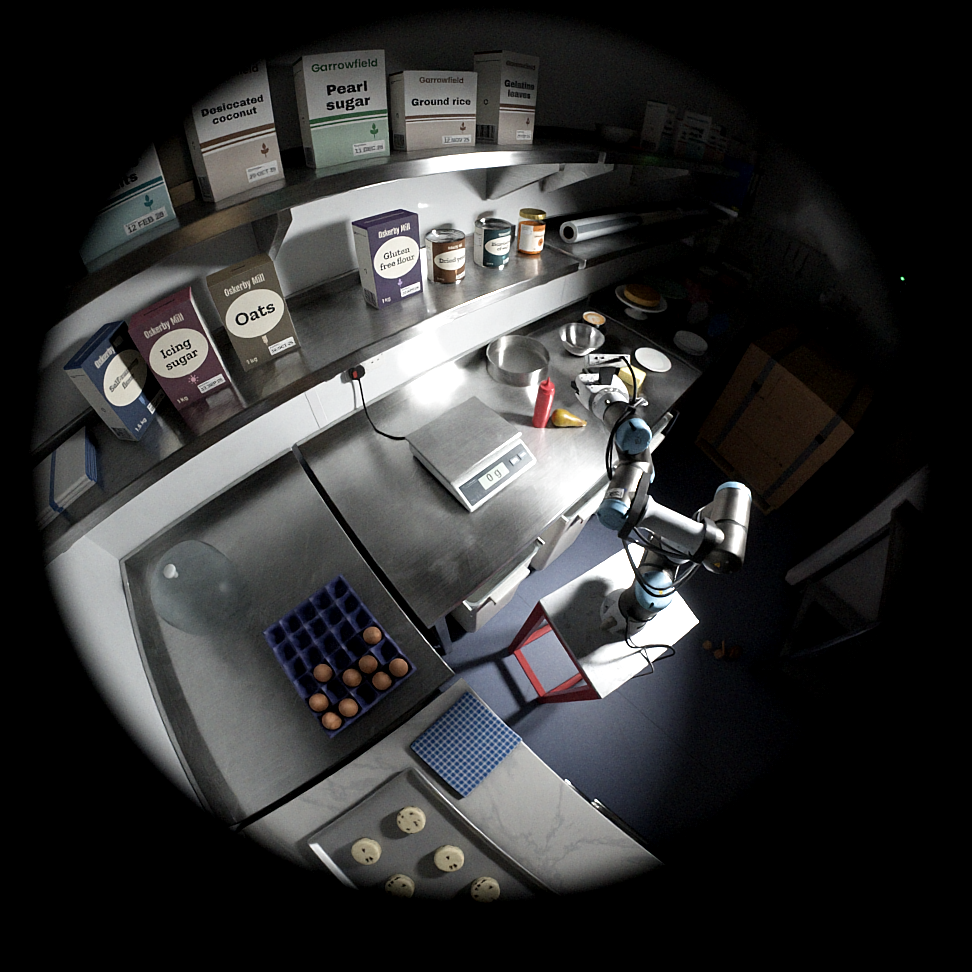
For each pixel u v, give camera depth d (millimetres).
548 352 1402
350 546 947
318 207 699
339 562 916
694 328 1735
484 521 1011
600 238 1196
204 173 381
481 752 638
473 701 710
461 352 1395
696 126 1142
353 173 465
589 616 861
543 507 1044
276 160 445
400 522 1000
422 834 519
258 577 869
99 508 449
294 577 880
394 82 499
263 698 676
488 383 1370
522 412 1280
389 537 970
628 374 1378
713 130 1200
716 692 1398
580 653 802
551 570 1839
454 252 827
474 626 1398
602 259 1100
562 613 866
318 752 616
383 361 1141
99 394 440
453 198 922
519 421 1252
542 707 1414
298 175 477
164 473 532
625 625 788
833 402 1459
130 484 484
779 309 3072
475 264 976
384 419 1241
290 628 790
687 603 1708
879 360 2378
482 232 884
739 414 1981
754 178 1561
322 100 419
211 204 409
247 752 586
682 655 1536
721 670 1467
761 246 2867
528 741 1317
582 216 1309
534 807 565
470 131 625
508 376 1332
